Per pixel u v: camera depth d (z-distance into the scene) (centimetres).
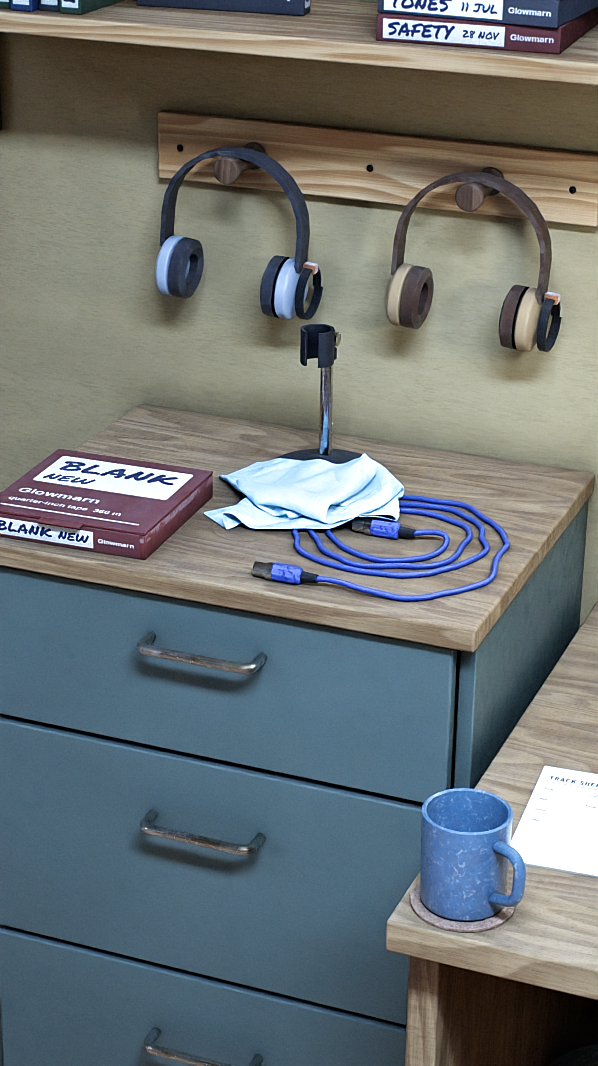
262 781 231.6
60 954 251.3
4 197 271.1
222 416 269.8
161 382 272.2
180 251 254.9
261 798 232.5
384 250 254.4
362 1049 239.6
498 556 229.4
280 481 246.0
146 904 243.8
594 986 189.1
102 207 266.4
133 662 232.4
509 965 191.7
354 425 264.2
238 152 248.7
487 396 256.1
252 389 267.7
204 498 242.7
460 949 193.0
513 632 231.2
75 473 242.7
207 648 228.1
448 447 260.5
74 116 263.4
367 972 235.5
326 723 225.9
